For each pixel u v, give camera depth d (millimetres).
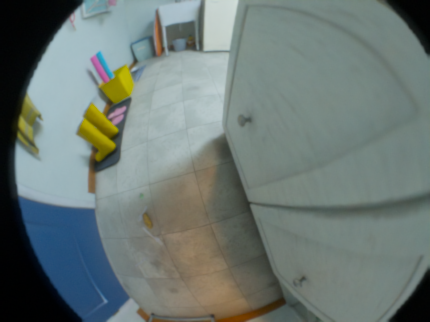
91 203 323
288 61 94
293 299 275
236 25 130
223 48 1144
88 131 244
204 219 521
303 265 151
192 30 1003
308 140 117
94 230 261
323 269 95
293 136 140
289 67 97
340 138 77
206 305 304
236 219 547
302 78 90
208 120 715
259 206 352
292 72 98
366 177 52
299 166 150
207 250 465
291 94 116
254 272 446
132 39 576
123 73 482
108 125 426
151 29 623
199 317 234
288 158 164
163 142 615
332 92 66
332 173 91
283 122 151
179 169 583
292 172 168
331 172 92
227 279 412
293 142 143
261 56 130
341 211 89
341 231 78
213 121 718
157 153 587
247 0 58
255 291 390
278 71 117
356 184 63
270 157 216
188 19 591
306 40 56
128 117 627
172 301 267
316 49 54
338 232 82
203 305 300
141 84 770
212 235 499
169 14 399
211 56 1097
